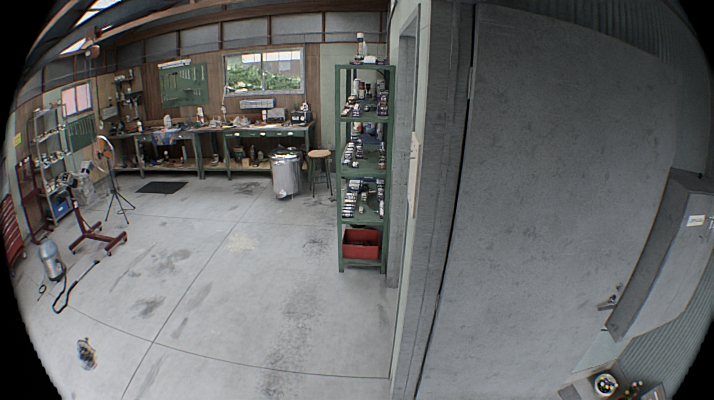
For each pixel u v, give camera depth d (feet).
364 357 6.339
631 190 2.676
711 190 2.255
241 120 14.805
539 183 2.744
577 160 2.611
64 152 10.642
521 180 2.747
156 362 5.412
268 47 14.764
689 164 2.965
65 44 5.940
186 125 14.825
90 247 9.069
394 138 7.404
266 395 5.238
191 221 11.604
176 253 9.502
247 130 14.521
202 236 10.628
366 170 8.052
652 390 2.894
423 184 2.969
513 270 3.184
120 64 15.020
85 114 12.826
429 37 2.416
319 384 5.623
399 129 6.717
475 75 2.399
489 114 2.521
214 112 16.263
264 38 14.804
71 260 8.057
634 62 2.110
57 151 10.103
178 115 16.324
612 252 3.023
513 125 2.540
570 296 3.326
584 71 2.253
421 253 3.303
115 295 7.101
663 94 2.168
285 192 13.457
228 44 14.897
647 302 2.822
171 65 14.175
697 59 2.178
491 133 2.589
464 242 3.066
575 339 3.695
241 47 14.737
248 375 5.638
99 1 8.214
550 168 2.672
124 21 12.457
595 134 2.483
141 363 5.247
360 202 9.529
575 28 2.099
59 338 4.678
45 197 9.853
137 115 15.417
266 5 13.849
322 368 6.013
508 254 3.098
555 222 2.905
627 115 2.352
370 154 9.369
